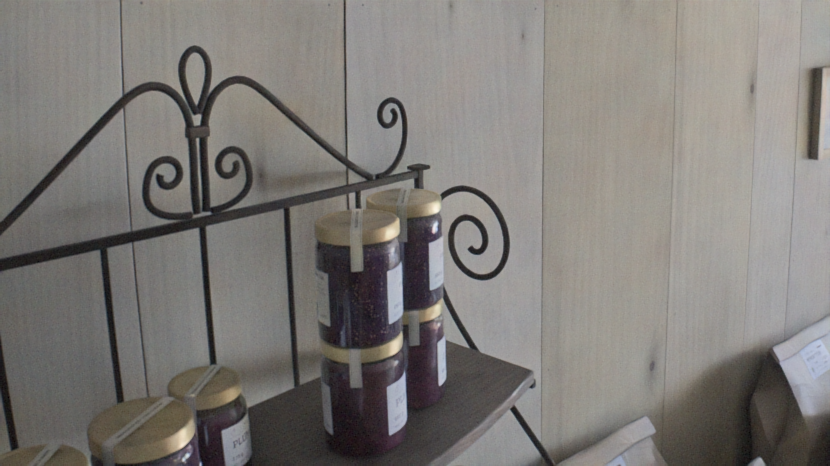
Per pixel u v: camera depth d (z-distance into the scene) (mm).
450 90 1089
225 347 877
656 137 1427
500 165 1165
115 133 775
